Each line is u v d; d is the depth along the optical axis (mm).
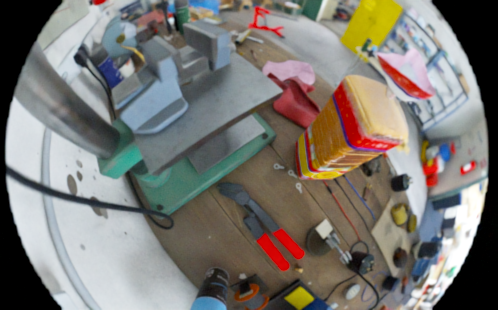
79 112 77
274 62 461
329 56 1972
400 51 1390
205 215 296
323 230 237
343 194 330
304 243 288
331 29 2576
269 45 501
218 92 167
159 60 91
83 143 95
